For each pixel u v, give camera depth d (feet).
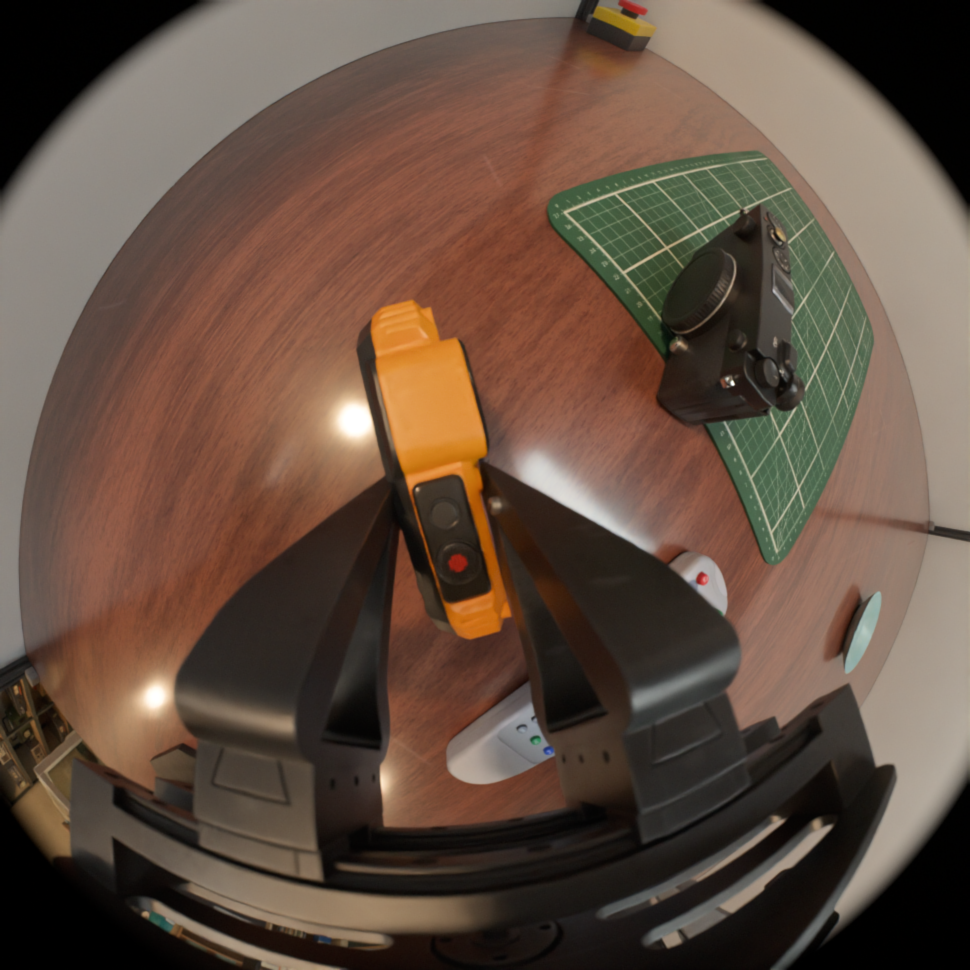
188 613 0.449
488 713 0.507
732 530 0.557
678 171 0.470
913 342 0.574
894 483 0.709
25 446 0.301
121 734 0.427
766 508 0.556
